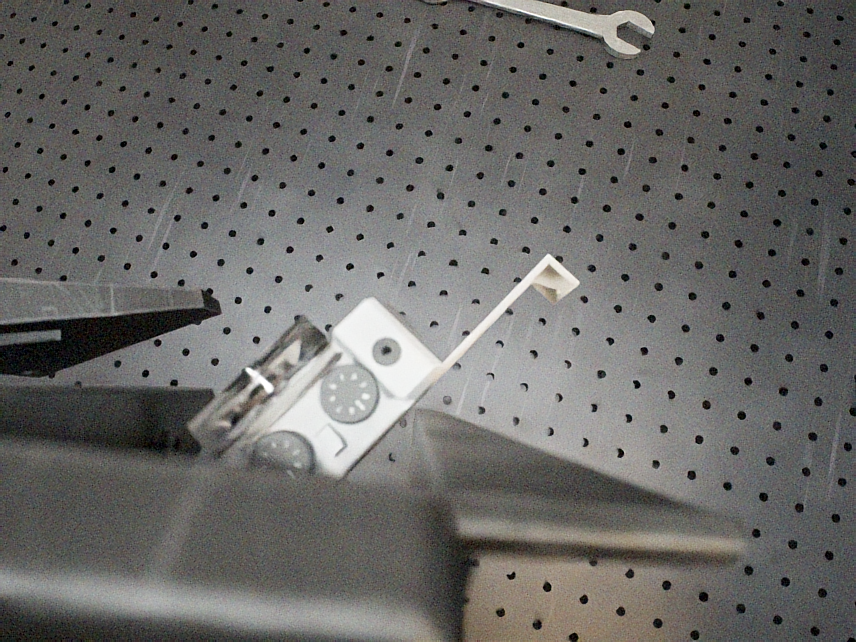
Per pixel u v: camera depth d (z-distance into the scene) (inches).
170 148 16.48
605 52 16.10
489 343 14.48
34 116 17.15
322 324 14.93
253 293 15.27
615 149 15.41
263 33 17.14
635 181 15.16
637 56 16.00
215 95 16.77
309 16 17.15
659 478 13.44
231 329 15.09
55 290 5.19
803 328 13.96
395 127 16.06
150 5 17.74
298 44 16.94
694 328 14.17
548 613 12.97
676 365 14.00
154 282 15.57
